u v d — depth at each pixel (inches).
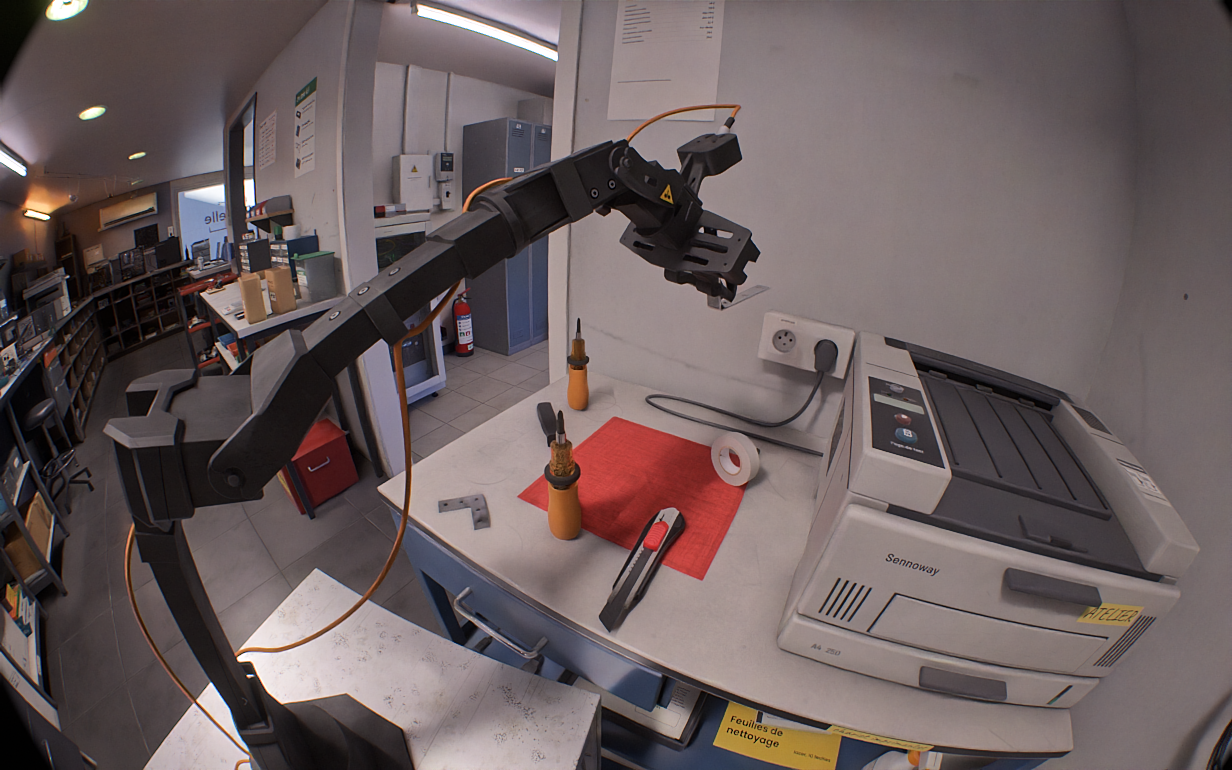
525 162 105.09
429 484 19.85
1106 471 8.87
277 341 6.75
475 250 8.39
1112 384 14.14
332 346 6.68
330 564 47.40
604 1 22.67
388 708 12.87
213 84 44.87
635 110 25.38
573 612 14.09
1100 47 7.97
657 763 19.45
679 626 13.79
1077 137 12.18
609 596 14.37
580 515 17.35
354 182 46.46
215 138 83.50
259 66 48.13
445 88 89.96
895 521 9.00
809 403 25.41
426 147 92.94
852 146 20.23
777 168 22.95
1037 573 6.95
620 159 10.49
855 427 12.22
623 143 10.55
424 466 21.15
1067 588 6.18
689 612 14.39
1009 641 7.69
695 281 16.49
